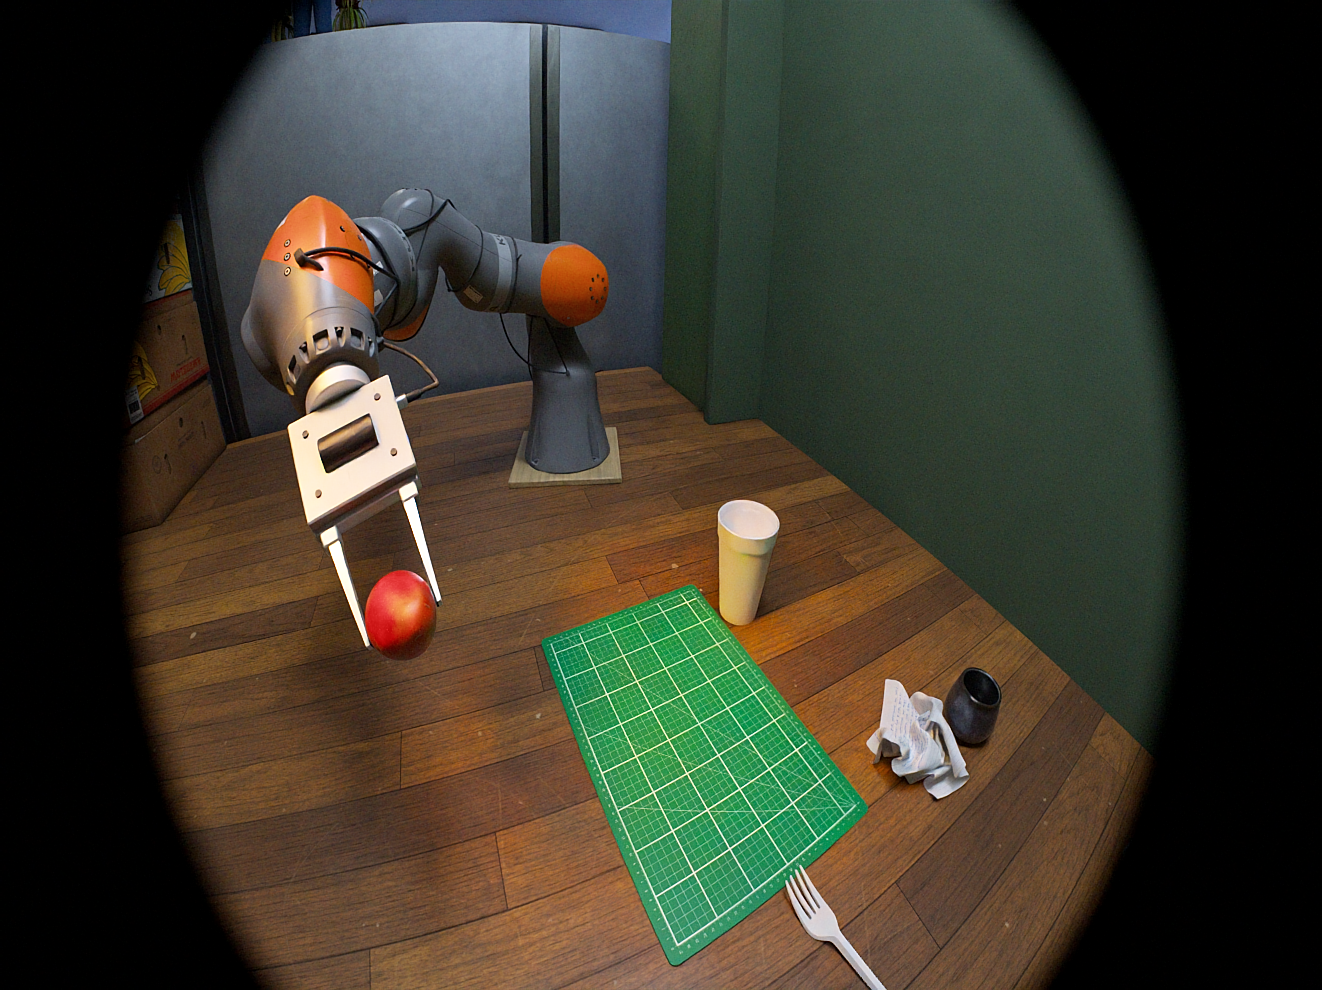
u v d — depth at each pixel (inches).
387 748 21.35
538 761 21.95
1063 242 22.09
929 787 20.46
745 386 57.99
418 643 11.61
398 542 35.88
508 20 175.77
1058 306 23.39
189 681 21.79
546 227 67.31
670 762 22.20
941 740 21.72
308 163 47.41
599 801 20.51
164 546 32.55
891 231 35.78
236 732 20.00
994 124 24.50
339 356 13.94
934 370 34.40
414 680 25.11
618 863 18.23
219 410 52.43
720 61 42.19
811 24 37.98
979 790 19.94
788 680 26.65
